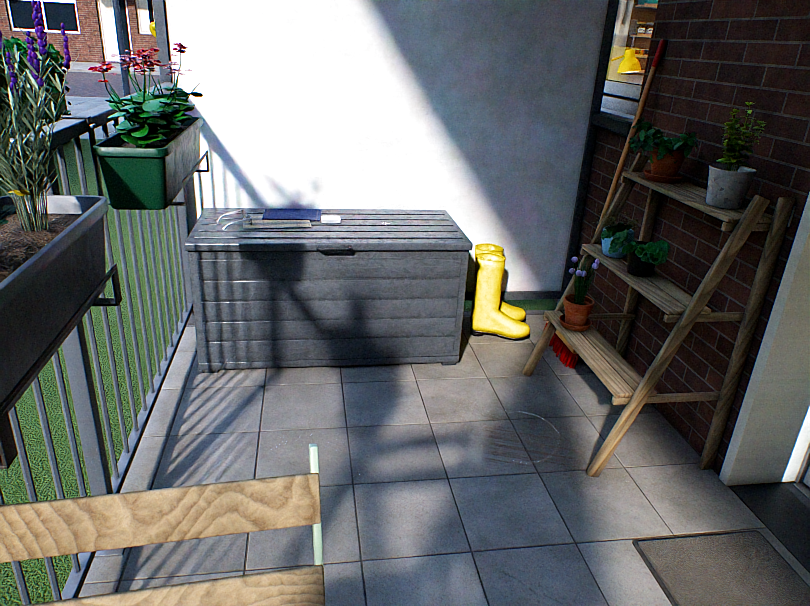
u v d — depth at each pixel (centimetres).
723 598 153.6
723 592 155.4
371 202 278.5
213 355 239.3
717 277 172.7
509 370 257.7
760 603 152.8
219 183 265.0
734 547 169.7
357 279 236.1
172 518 63.9
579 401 237.9
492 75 264.1
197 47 242.6
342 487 186.1
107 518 62.6
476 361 263.5
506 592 153.5
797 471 197.8
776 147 173.8
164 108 160.3
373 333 246.1
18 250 80.5
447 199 283.4
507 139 276.3
